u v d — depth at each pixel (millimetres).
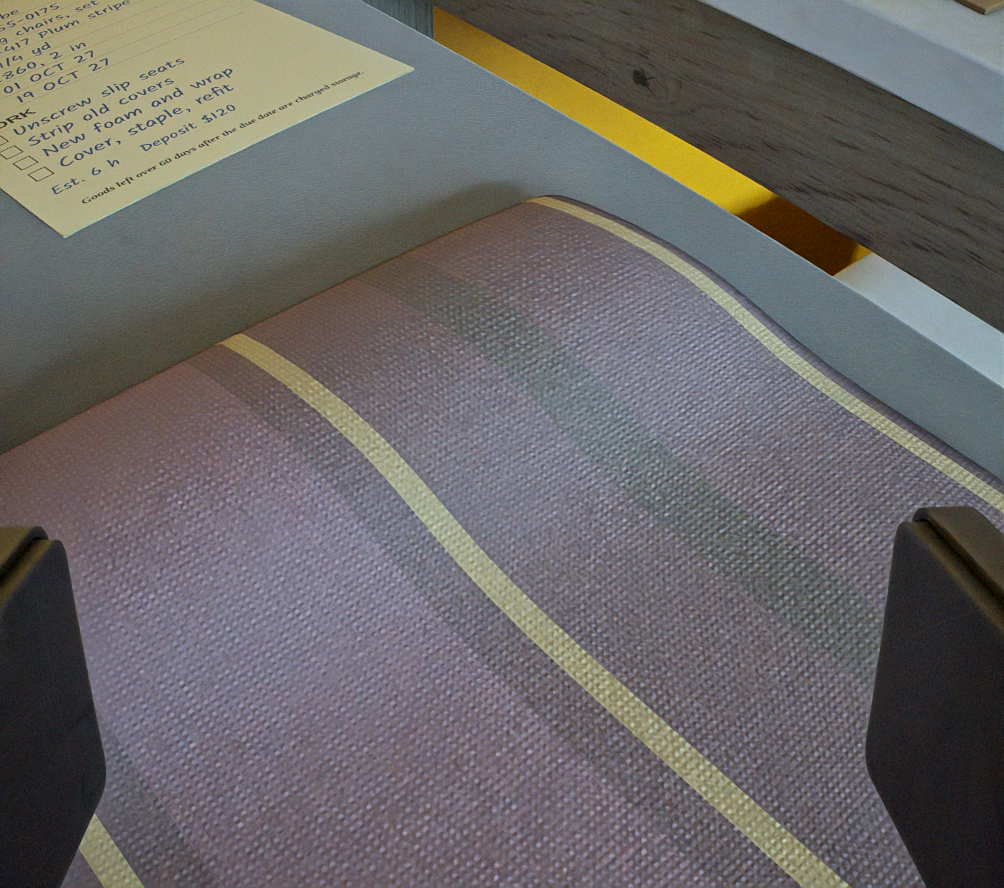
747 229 316
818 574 221
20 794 91
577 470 238
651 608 216
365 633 208
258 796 186
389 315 267
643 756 193
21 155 346
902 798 104
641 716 199
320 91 372
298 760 191
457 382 247
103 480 226
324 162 340
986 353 913
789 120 397
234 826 182
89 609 201
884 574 221
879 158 372
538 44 491
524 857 180
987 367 900
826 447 248
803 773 190
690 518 232
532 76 855
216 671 199
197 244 310
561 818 185
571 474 237
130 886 174
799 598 217
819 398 260
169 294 294
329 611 210
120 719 191
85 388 268
